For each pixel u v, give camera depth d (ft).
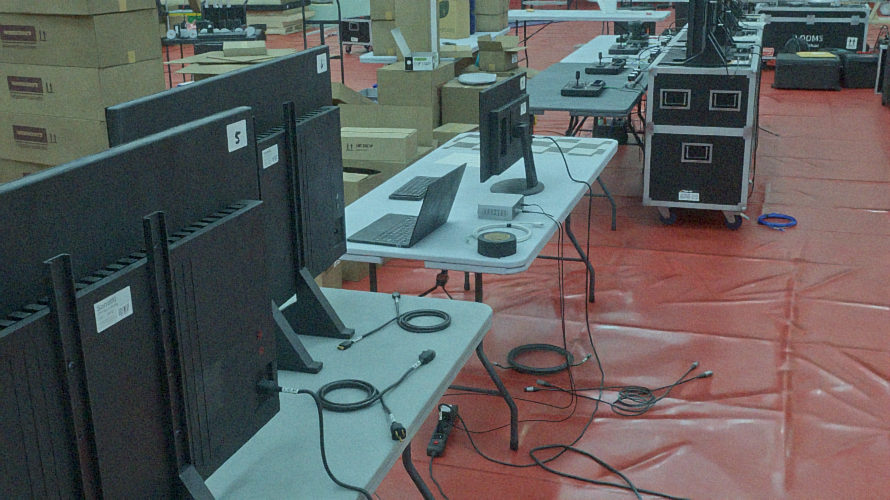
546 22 57.932
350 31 45.230
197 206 5.226
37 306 4.074
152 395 4.726
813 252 17.289
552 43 48.330
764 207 20.054
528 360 13.227
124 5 16.458
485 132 11.357
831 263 16.720
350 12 57.881
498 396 12.233
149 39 17.117
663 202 18.510
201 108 6.604
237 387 5.476
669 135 18.116
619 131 24.283
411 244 10.123
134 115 5.873
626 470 10.524
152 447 4.761
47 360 4.020
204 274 5.067
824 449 10.863
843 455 10.734
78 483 4.240
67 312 4.094
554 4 71.777
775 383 12.432
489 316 8.347
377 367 7.386
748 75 17.383
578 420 11.603
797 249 17.463
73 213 4.318
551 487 10.234
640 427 11.414
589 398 12.089
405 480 10.416
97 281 4.366
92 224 4.443
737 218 18.557
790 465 10.558
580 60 23.745
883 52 32.410
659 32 52.225
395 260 17.300
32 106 17.043
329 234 8.483
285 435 6.420
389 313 8.415
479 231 10.622
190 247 4.927
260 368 5.706
